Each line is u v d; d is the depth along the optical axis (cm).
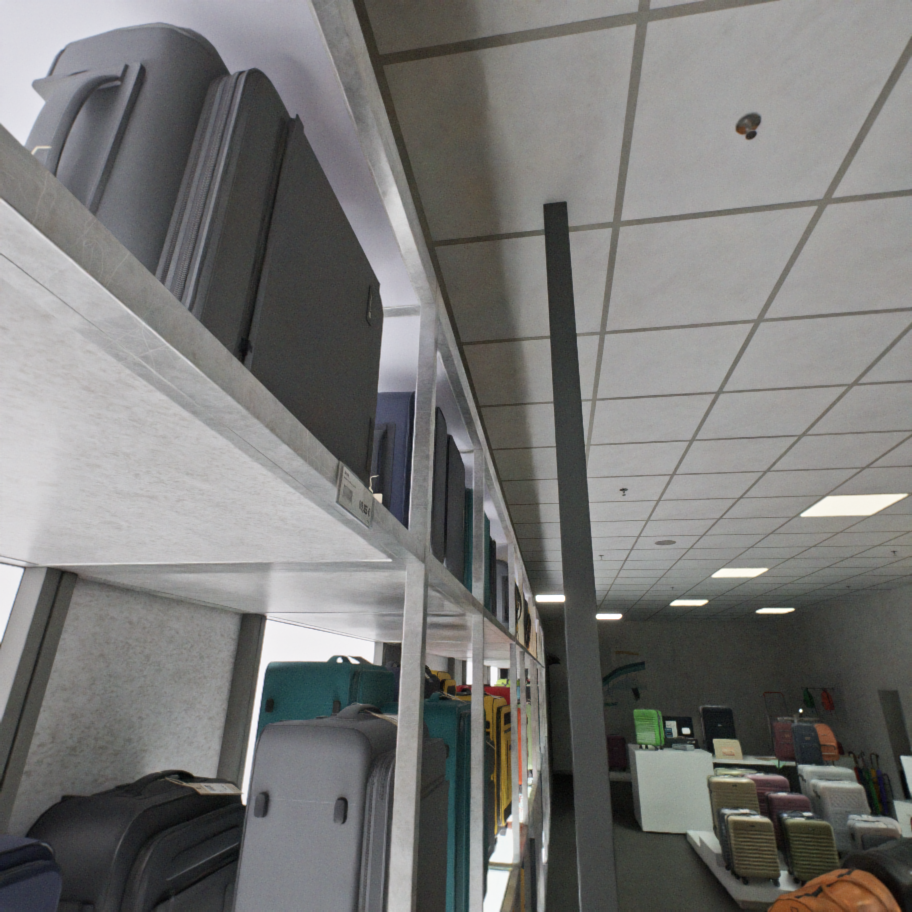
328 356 62.8
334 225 67.1
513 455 356.5
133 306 27.1
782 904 268.4
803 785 610.5
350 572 94.9
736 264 190.3
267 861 89.6
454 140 148.7
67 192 23.6
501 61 129.4
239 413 37.4
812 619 1062.0
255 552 80.9
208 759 142.3
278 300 52.8
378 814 90.5
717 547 584.4
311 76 65.3
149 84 47.8
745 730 1180.4
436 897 109.6
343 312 68.1
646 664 1260.1
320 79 65.6
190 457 45.7
